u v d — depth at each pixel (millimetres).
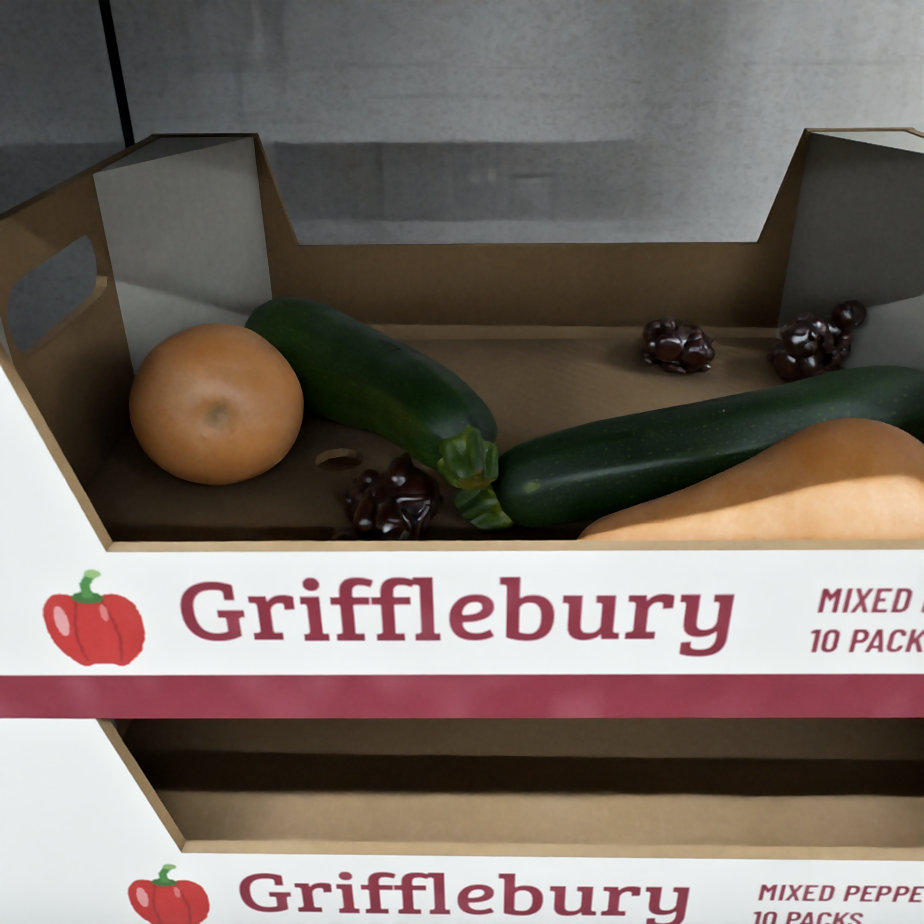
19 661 256
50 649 254
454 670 256
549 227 693
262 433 349
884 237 439
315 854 294
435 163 672
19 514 232
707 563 238
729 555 236
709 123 653
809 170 471
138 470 388
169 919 312
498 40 630
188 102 657
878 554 236
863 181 443
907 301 436
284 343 408
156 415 340
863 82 636
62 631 250
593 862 293
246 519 353
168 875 300
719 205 681
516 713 264
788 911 303
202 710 264
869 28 620
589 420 427
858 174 444
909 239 427
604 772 392
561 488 323
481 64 638
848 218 456
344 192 685
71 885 304
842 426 272
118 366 413
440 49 634
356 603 245
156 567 240
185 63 644
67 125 667
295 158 674
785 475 268
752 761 396
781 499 264
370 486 333
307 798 381
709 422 329
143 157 418
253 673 257
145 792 283
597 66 637
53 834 291
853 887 296
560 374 475
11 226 318
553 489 323
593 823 368
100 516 356
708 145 660
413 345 513
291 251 497
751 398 339
